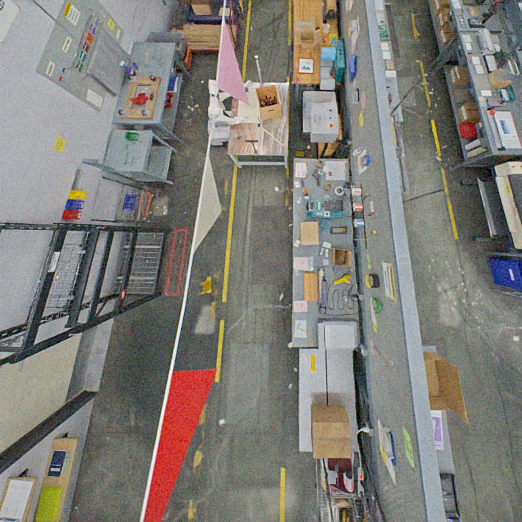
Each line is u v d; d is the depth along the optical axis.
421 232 3.570
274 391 2.963
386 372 1.731
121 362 3.049
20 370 2.200
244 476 2.718
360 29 2.482
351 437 2.217
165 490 0.272
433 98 4.303
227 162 3.902
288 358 3.071
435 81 4.418
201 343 3.117
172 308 3.242
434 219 3.631
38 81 2.246
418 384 1.374
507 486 2.703
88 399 2.835
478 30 3.641
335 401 2.300
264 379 3.001
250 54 4.593
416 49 4.650
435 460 1.272
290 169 3.870
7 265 2.015
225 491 2.679
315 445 2.037
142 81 3.306
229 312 3.230
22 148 2.118
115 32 3.199
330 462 2.225
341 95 4.034
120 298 2.496
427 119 4.169
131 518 2.608
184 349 3.096
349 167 3.518
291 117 4.168
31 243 2.200
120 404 2.916
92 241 2.275
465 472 2.738
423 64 4.538
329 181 2.883
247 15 4.905
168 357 3.068
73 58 2.546
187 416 0.326
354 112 2.682
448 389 2.163
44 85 2.301
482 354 3.094
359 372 2.561
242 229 3.571
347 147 2.853
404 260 1.583
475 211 3.672
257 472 2.729
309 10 3.804
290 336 3.146
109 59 3.016
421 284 3.349
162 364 3.044
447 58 4.083
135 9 3.624
